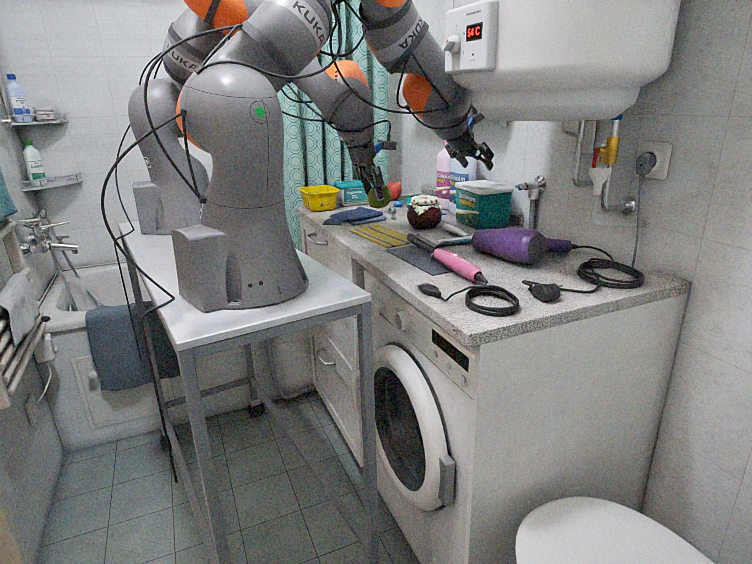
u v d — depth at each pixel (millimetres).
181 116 899
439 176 1819
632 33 843
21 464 1512
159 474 1833
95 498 1730
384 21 1045
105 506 1695
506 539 1133
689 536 1210
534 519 1039
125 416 2007
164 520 1631
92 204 2321
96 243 2381
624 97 945
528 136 1503
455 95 1195
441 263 1245
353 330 1548
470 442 1000
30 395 1682
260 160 882
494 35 897
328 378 1995
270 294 961
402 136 2281
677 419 1187
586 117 962
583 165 1324
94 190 2306
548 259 1262
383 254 1338
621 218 1240
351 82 1225
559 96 920
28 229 2016
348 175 2107
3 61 2026
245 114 839
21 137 2132
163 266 1211
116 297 2409
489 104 1011
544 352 979
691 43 1011
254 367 2171
